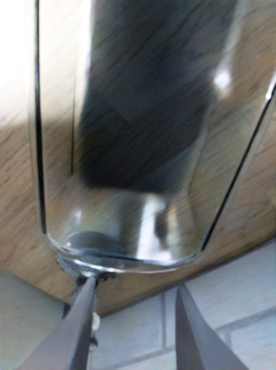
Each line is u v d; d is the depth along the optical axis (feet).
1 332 1.208
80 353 0.369
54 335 0.345
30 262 1.137
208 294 1.091
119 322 1.296
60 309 1.512
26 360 0.305
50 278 1.207
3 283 1.326
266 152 0.825
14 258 1.121
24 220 0.988
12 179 0.875
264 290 0.961
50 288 1.255
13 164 0.840
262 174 0.875
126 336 1.224
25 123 0.758
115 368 1.169
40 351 0.320
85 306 0.403
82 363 0.391
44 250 1.090
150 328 1.170
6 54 0.642
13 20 0.596
